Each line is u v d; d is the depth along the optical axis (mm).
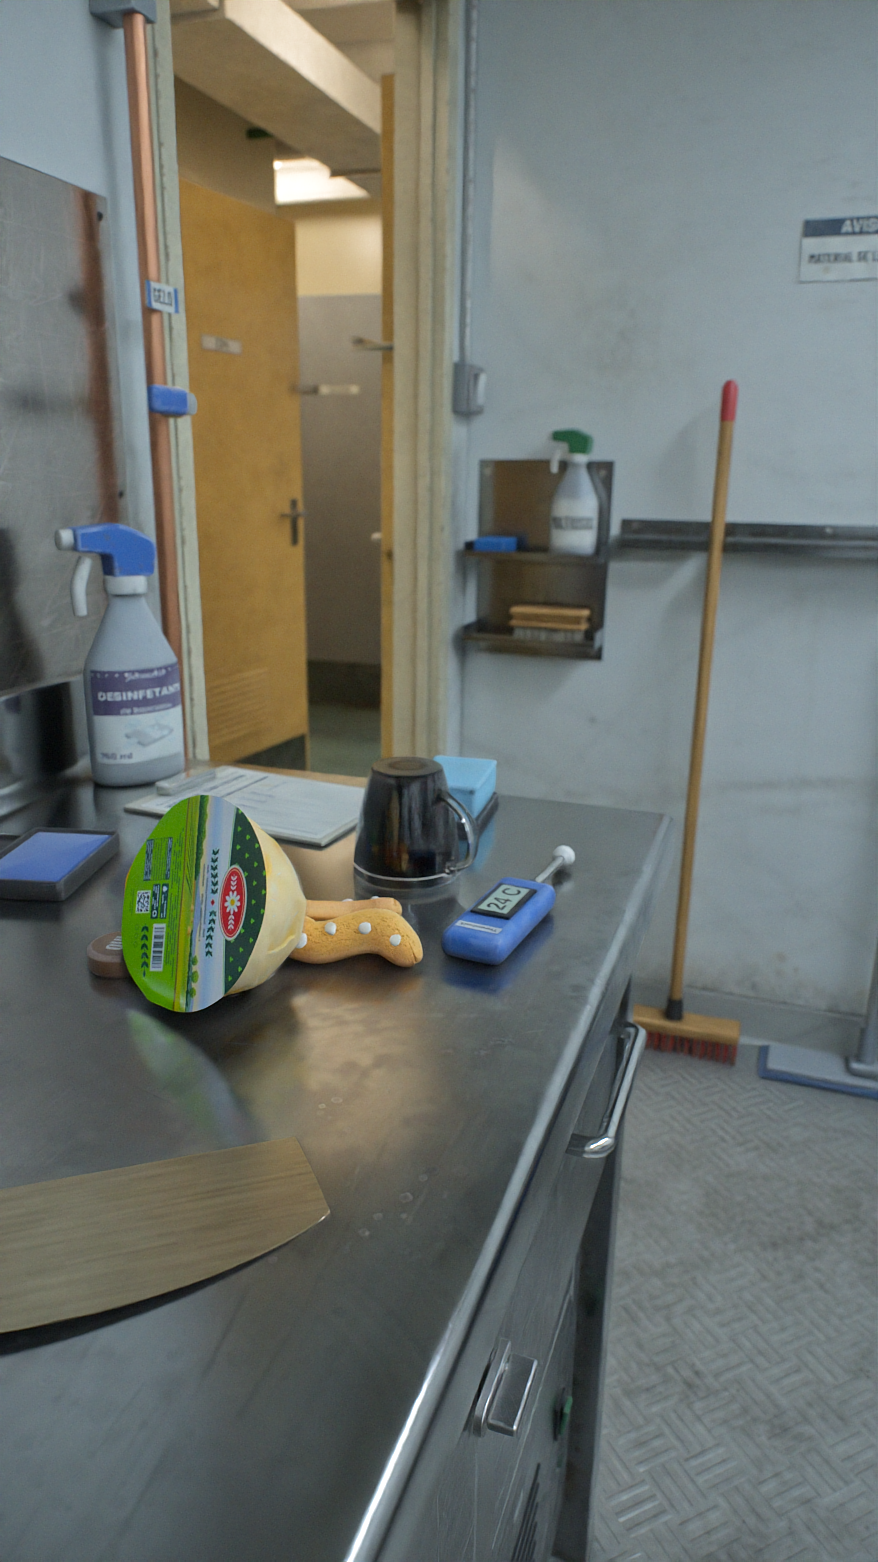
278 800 960
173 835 610
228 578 3347
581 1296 1084
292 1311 386
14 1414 343
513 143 1954
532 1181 473
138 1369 361
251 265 3235
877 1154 1914
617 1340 1496
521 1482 866
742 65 1801
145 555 976
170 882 604
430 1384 358
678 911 2162
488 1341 419
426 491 1999
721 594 2051
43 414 961
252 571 3460
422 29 1781
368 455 5007
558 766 2261
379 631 5243
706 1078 2145
